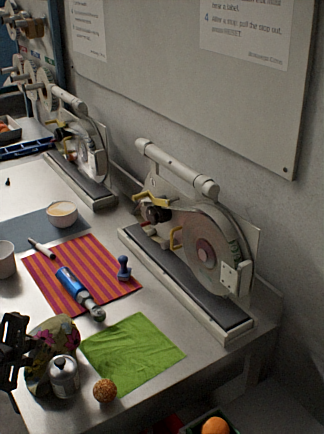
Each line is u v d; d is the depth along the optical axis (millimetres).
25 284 1137
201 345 955
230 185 1040
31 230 1354
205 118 1013
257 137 880
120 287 1118
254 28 782
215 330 955
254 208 989
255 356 1072
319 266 864
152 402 870
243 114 893
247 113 882
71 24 1518
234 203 1050
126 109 1389
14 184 1626
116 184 1580
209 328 977
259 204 969
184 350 944
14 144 2020
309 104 754
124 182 1510
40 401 833
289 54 734
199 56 954
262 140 870
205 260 964
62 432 775
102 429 819
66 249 1261
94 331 995
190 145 1135
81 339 974
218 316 973
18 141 2051
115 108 1459
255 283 1023
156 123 1251
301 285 930
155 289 1116
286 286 976
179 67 1034
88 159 1414
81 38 1480
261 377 1104
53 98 1760
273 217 941
